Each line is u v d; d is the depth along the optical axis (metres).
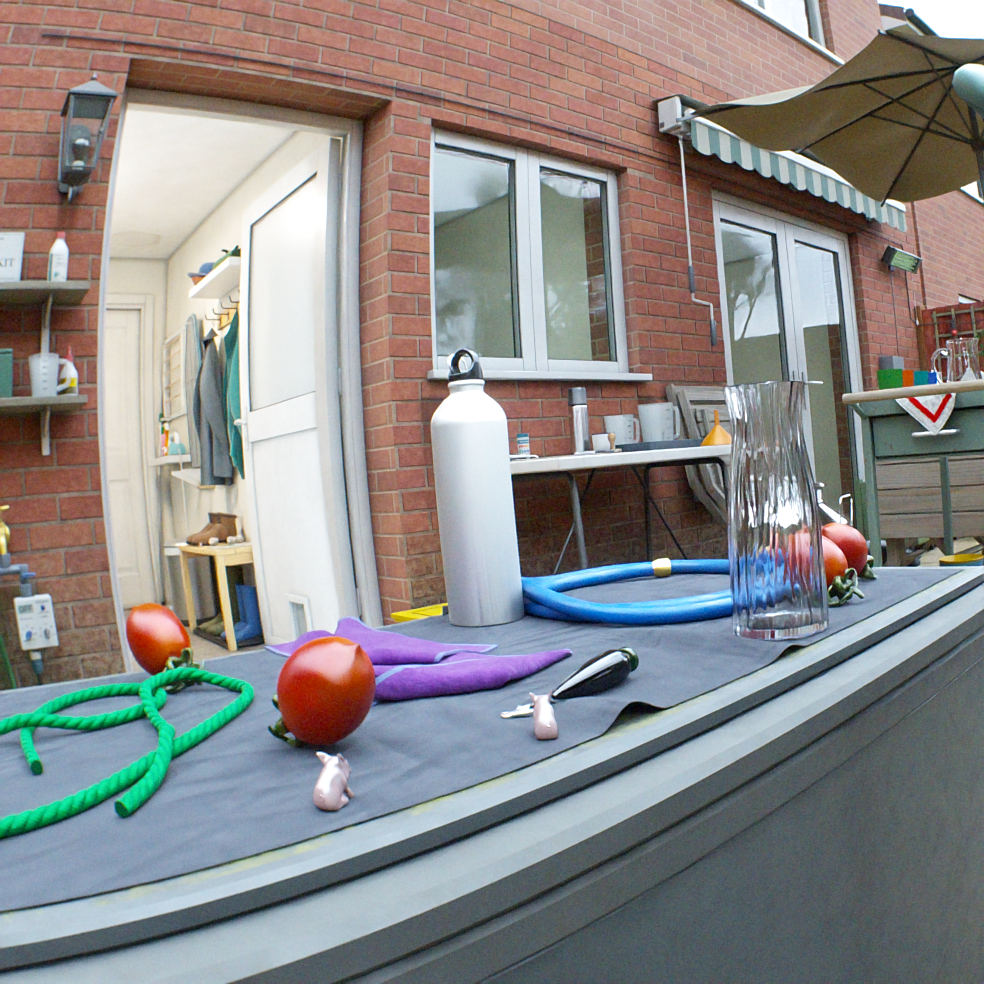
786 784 0.508
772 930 0.493
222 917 0.240
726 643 0.640
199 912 0.232
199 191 3.657
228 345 3.484
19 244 1.483
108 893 0.215
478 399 0.814
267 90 2.345
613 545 3.502
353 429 2.764
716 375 4.156
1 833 0.224
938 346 6.110
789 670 0.577
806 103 3.583
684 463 3.383
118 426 4.381
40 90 1.555
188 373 4.093
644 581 1.040
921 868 0.687
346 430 2.789
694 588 0.957
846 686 0.577
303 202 2.938
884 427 2.297
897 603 0.770
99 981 0.173
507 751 0.427
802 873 0.526
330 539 2.802
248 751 0.407
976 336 5.899
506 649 0.689
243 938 0.232
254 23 2.174
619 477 3.559
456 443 0.795
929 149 4.297
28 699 0.450
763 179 4.637
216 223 3.962
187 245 4.340
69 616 1.682
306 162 2.888
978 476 3.018
